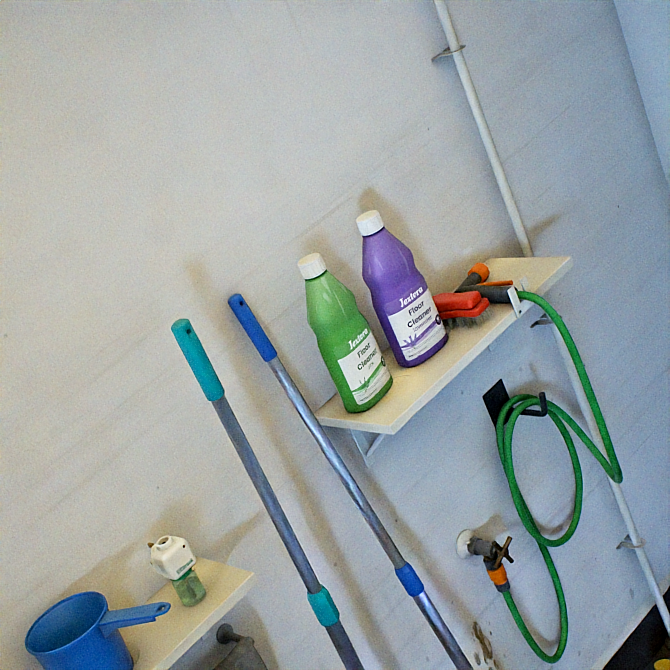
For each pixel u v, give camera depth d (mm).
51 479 1768
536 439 2437
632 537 2593
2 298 1702
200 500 1935
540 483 2454
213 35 1891
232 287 1945
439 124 2207
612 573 2619
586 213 2482
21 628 1756
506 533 2400
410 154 2168
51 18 1722
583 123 2455
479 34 2253
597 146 2487
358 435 2132
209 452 1939
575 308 2483
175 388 1890
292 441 2044
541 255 2407
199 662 1956
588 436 2538
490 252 2315
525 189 2363
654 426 2677
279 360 1960
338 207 2072
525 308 2099
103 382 1810
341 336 1944
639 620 2671
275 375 1965
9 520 1732
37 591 1767
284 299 2013
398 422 1935
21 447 1735
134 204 1823
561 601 2481
